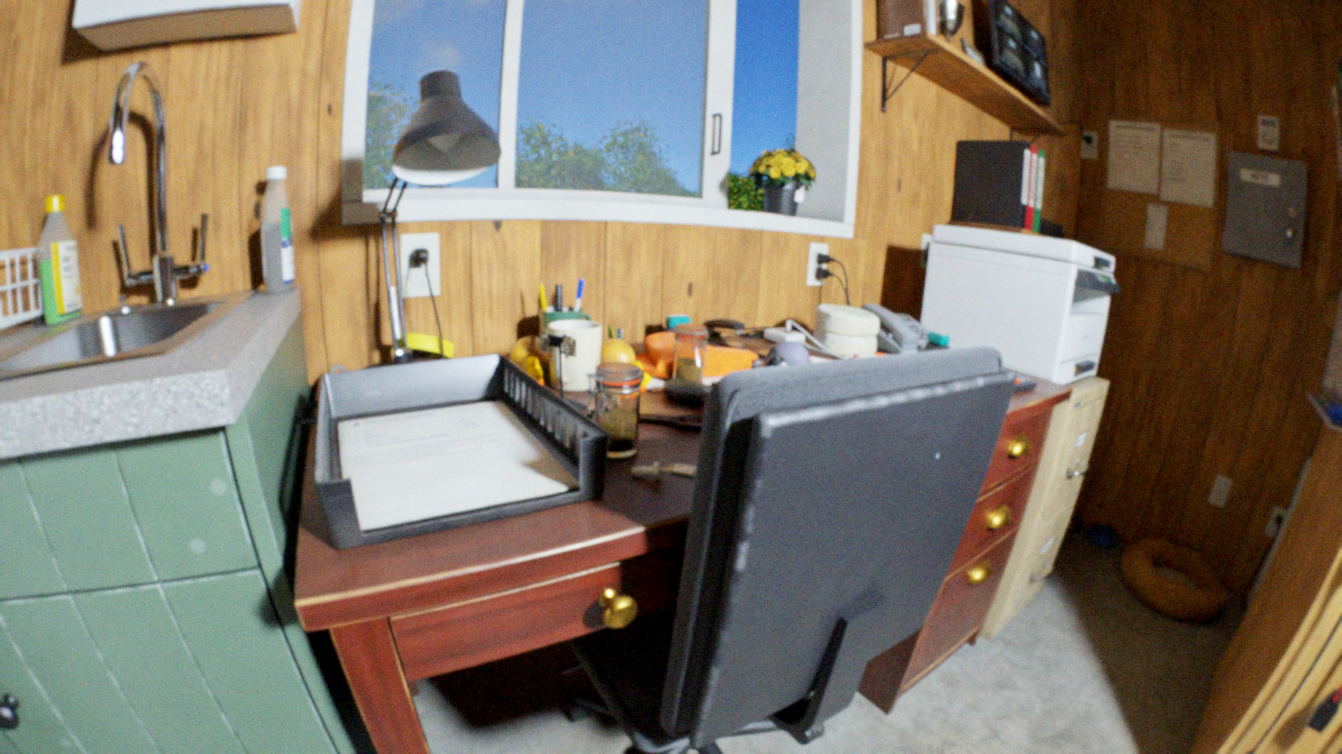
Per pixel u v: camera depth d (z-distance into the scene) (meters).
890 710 1.047
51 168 0.499
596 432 0.508
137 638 0.326
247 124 0.679
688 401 0.770
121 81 0.396
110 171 0.568
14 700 0.245
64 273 0.506
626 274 1.135
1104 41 1.414
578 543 0.431
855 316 1.133
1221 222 1.217
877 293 1.580
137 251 0.635
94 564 0.295
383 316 0.907
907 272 1.635
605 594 0.495
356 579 0.355
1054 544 1.344
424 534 0.421
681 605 0.462
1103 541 1.644
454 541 0.418
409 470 0.514
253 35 0.630
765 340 1.270
